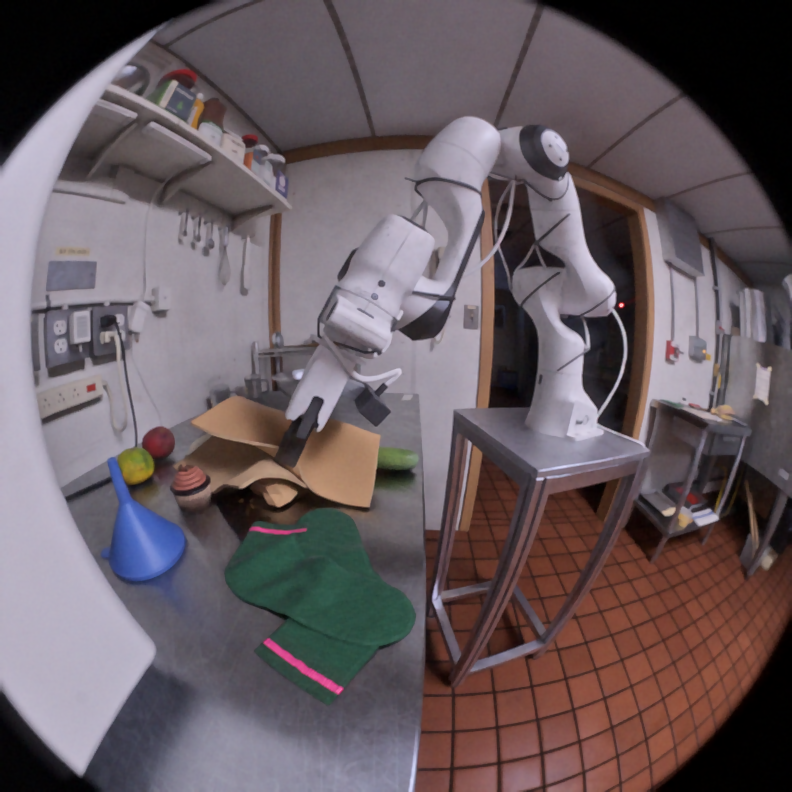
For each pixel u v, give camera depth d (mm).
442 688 700
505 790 243
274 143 905
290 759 84
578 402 527
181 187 519
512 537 482
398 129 868
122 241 416
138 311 520
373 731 112
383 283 295
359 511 373
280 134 834
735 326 771
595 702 450
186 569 242
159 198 473
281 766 77
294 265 1250
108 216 334
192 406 838
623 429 1356
